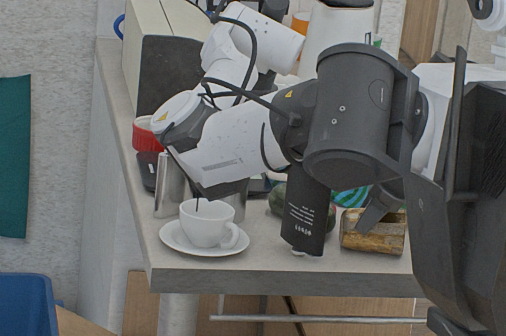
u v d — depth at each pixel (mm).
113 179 2801
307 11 3349
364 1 2947
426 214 1779
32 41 3273
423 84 1766
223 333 2826
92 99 3318
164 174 2345
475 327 1764
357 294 2273
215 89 1987
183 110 1877
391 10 3376
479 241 1694
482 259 1687
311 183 2235
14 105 3276
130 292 2759
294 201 2271
